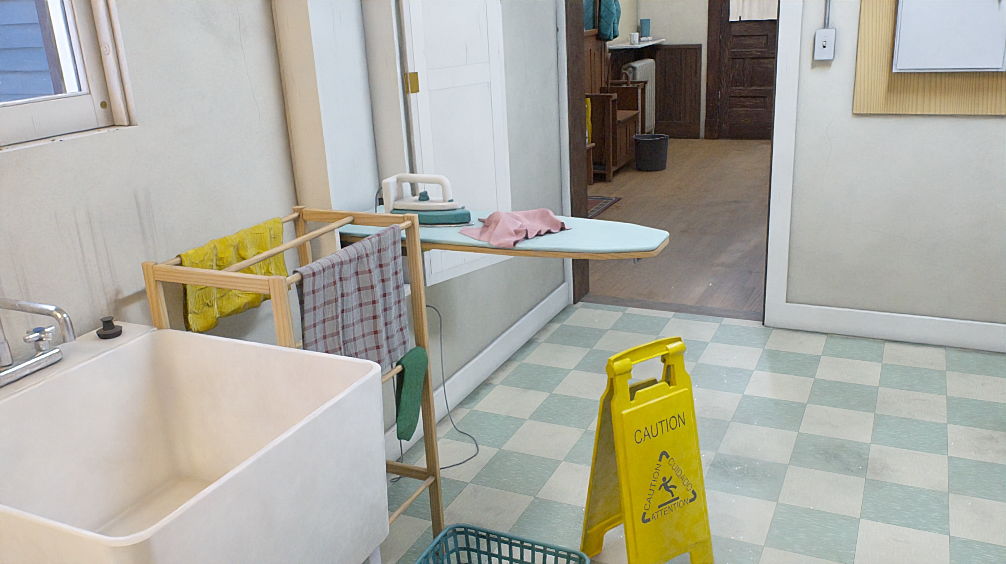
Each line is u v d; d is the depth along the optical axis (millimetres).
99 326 1802
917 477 2653
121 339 1701
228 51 2060
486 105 2774
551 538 2455
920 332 3582
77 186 1723
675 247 5088
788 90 3509
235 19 2071
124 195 1828
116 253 1823
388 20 2478
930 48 3147
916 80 3298
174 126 1933
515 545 2196
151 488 1756
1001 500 2517
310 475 1354
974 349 3515
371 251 1929
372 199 2645
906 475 2667
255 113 2163
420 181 2374
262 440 1703
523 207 3706
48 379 1535
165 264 1848
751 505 2558
